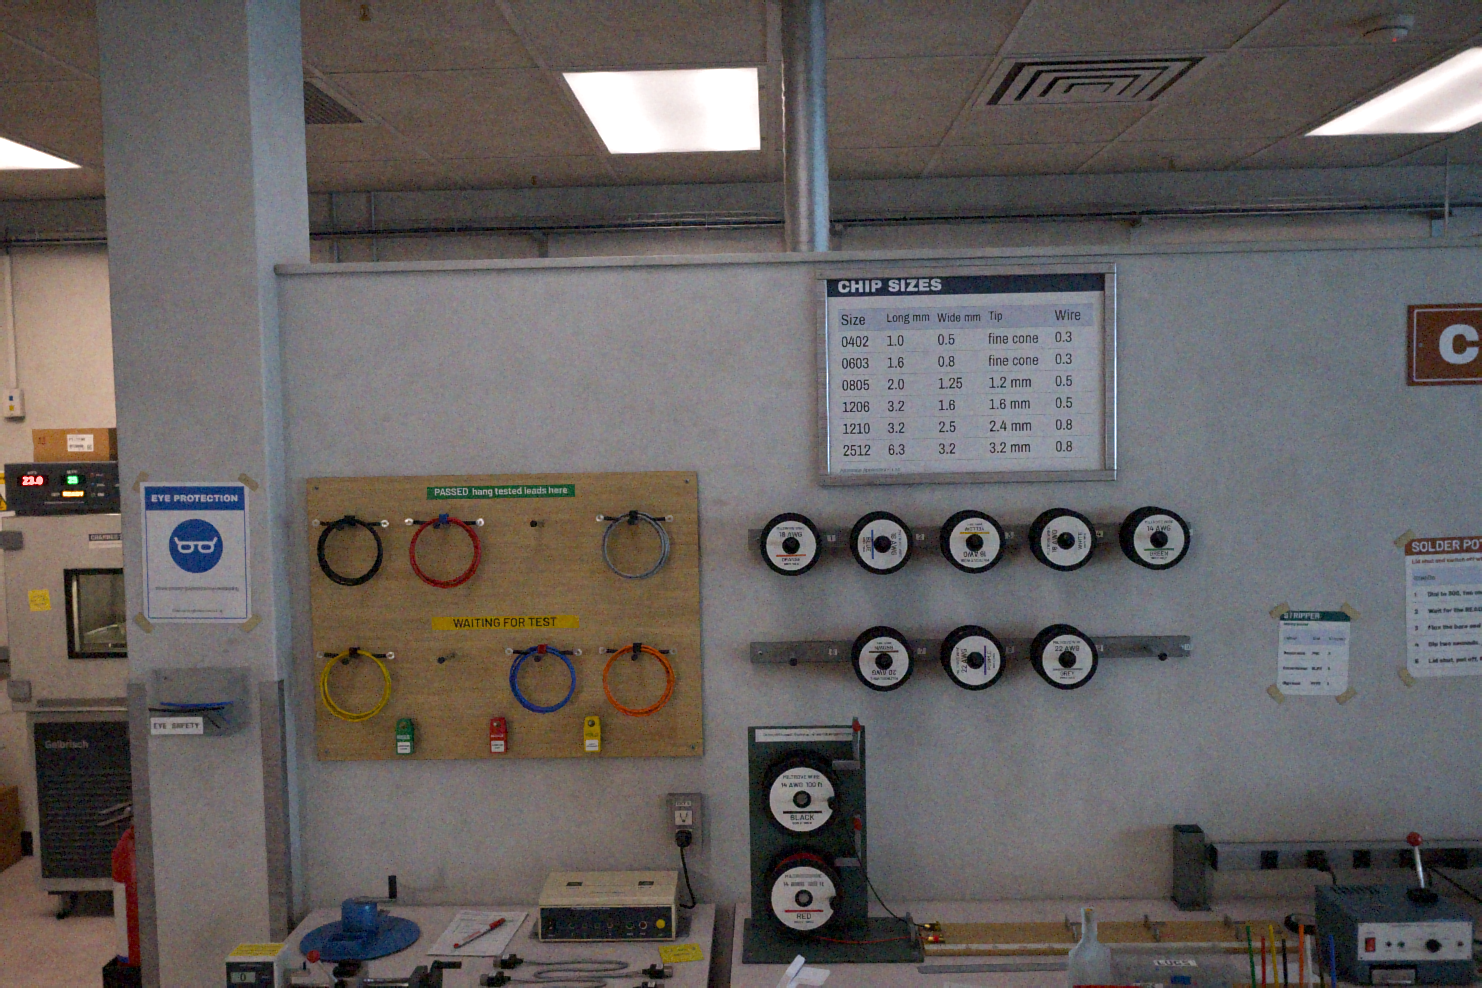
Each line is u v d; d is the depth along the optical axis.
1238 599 2.688
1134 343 2.662
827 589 2.711
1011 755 2.722
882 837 2.740
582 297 2.687
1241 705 2.702
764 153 4.859
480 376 2.703
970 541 2.674
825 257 2.656
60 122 4.143
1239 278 2.648
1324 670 2.692
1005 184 5.418
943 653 2.670
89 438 4.859
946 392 2.674
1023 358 2.665
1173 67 3.697
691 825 2.704
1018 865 2.736
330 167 4.960
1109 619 2.698
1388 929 2.283
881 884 2.746
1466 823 2.704
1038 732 2.717
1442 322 2.638
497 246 5.492
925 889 2.744
